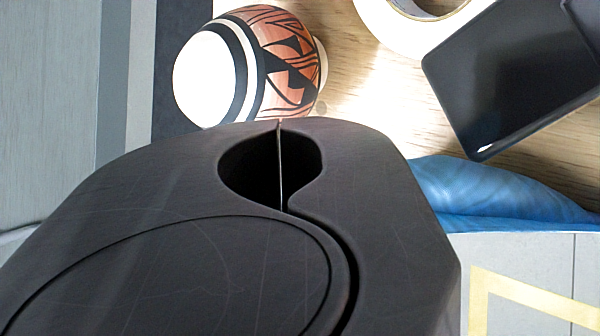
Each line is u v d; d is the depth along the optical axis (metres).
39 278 0.069
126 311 0.063
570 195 0.277
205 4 1.913
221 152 0.112
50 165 1.965
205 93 0.303
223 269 0.071
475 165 0.229
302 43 0.328
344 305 0.064
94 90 2.088
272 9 0.337
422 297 0.065
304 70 0.323
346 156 0.108
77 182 2.045
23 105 1.887
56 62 1.971
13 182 1.869
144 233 0.079
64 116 2.000
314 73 0.331
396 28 0.309
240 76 0.300
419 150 0.329
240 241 0.077
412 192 0.093
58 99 1.981
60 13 1.978
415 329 0.060
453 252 0.075
